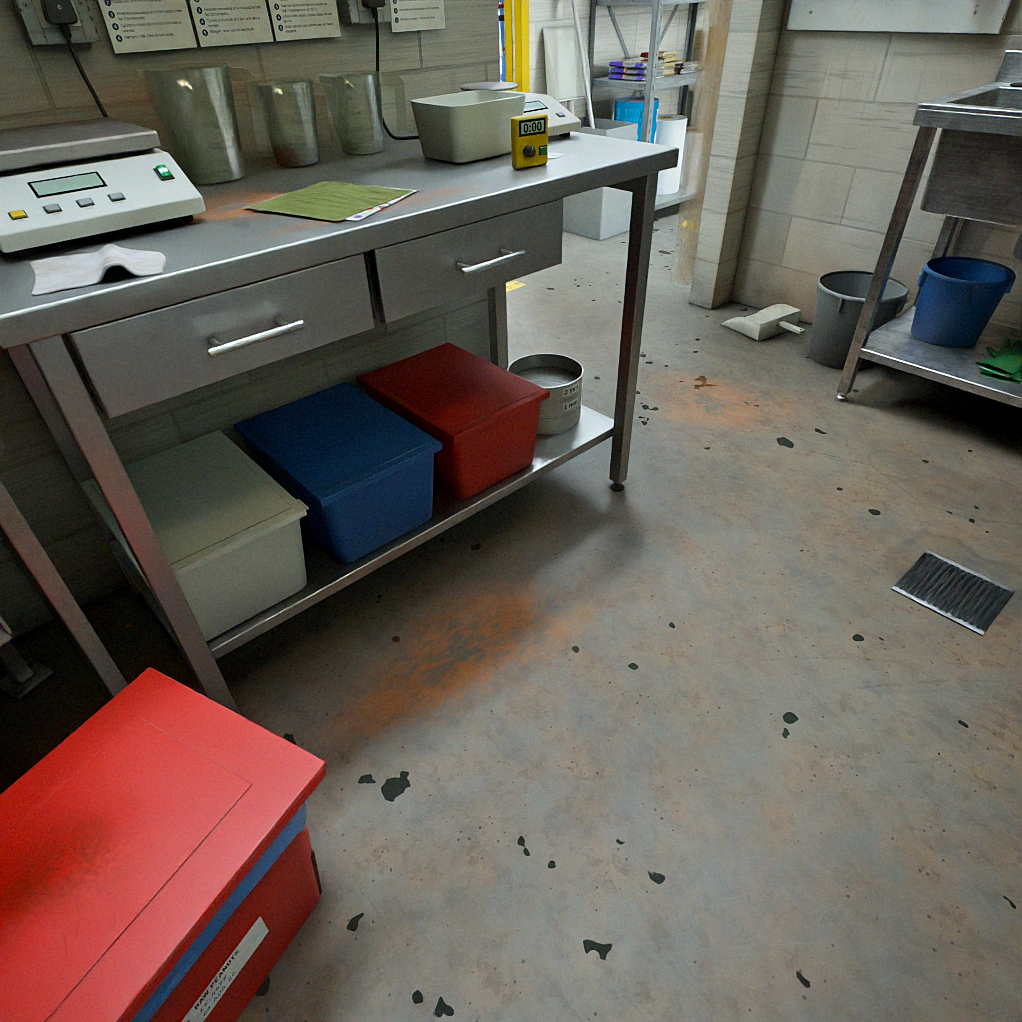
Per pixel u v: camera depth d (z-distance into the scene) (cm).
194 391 156.2
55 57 114.0
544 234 125.5
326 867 112.0
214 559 115.3
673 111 434.0
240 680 142.9
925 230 233.3
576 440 176.9
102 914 74.9
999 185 173.5
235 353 95.8
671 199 404.4
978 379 196.9
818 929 102.7
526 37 337.5
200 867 78.9
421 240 108.1
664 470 199.5
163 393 91.5
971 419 217.2
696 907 105.6
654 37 336.5
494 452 154.6
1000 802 117.5
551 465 170.0
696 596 158.6
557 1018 94.8
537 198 118.8
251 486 129.0
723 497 188.4
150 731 93.3
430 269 111.9
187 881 77.7
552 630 151.5
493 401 152.6
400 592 162.3
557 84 359.1
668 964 99.6
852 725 130.3
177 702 97.3
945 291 205.0
